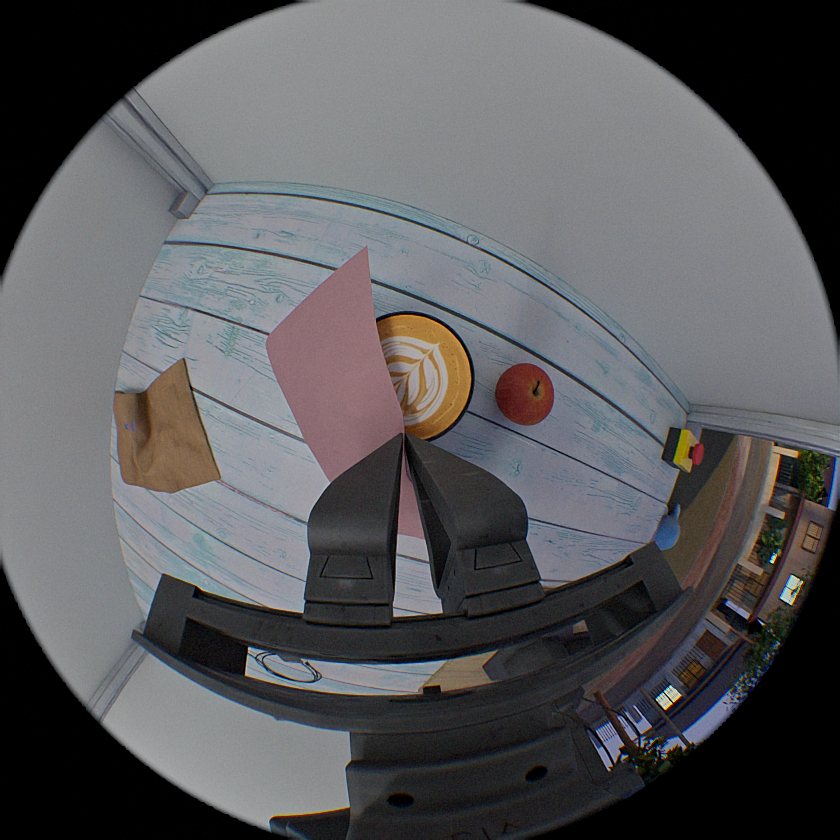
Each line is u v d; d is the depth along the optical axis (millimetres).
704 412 297
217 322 256
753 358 107
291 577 301
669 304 186
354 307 130
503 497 63
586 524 335
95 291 127
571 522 330
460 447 300
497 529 57
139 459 236
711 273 96
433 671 350
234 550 289
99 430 213
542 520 324
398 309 277
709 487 1431
